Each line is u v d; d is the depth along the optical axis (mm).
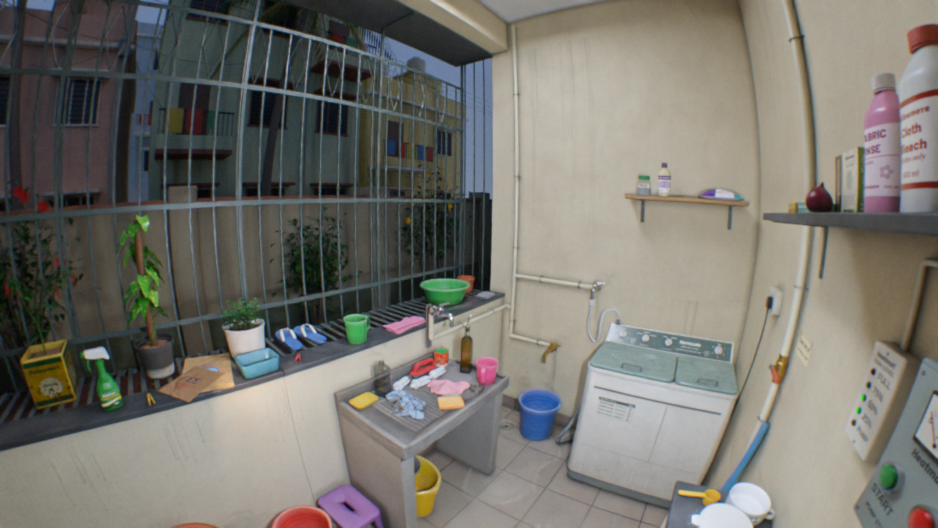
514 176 2284
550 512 1399
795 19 534
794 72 655
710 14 1268
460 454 1860
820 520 274
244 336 1223
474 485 1658
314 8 1521
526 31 2086
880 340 259
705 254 1539
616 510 1327
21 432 431
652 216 1733
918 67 121
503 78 2269
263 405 1126
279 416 1180
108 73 787
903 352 209
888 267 279
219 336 3148
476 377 1699
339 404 1370
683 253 1627
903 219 138
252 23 1226
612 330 1842
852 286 394
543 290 2258
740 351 1365
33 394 537
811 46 497
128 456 686
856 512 165
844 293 424
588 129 1926
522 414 2097
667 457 1249
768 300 906
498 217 2439
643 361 1487
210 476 921
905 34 178
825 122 505
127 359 2310
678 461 1209
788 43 648
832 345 442
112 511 594
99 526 543
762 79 1035
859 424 254
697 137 1491
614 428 1447
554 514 1381
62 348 704
